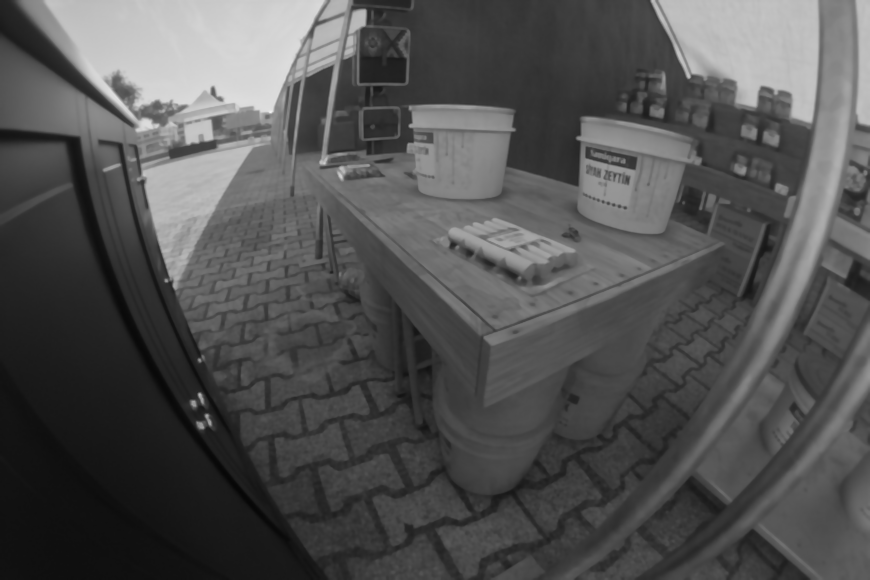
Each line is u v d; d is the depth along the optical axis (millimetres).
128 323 217
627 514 314
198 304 1460
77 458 61
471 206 737
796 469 158
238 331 1291
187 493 165
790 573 356
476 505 721
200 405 349
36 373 55
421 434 916
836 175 131
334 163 1280
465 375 380
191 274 1759
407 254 495
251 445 819
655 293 484
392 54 1402
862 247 229
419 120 723
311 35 2655
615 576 522
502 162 783
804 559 285
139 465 115
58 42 58
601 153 603
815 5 882
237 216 2854
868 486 274
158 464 143
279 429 884
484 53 1888
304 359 1172
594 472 790
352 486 751
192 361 577
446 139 707
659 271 476
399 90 1743
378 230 586
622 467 791
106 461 82
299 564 401
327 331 1332
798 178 1228
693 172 1742
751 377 211
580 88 2381
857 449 447
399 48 1399
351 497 724
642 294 454
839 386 138
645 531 611
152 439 156
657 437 867
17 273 54
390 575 553
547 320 351
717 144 1668
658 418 934
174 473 163
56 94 82
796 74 1711
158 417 193
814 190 150
